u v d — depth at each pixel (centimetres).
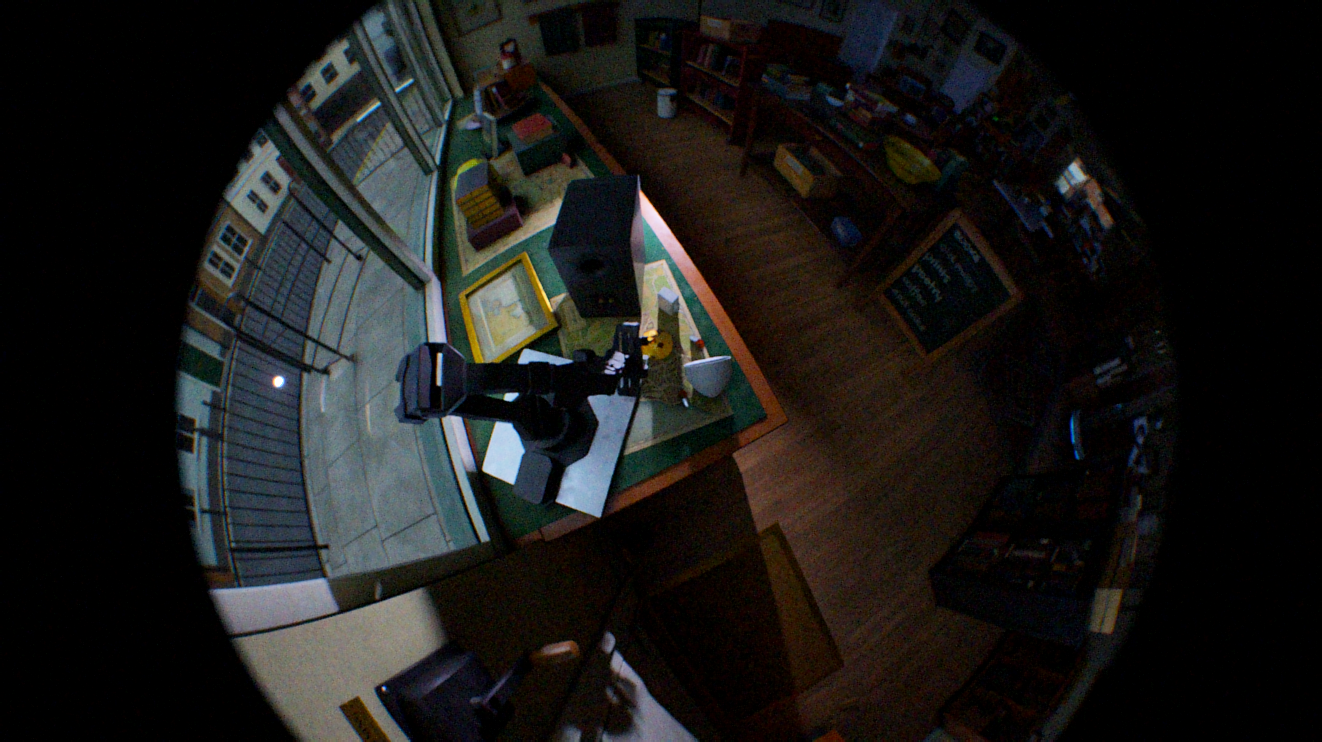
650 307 83.7
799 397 144.2
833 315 155.2
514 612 42.2
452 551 47.6
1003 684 68.7
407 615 21.1
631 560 89.3
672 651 114.7
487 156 101.1
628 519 130.2
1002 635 106.5
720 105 174.9
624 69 205.8
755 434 77.1
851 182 187.5
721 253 161.4
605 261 58.8
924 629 115.6
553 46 139.3
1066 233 149.8
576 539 91.9
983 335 161.0
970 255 84.2
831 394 145.0
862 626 118.5
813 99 104.9
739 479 135.2
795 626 119.3
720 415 77.7
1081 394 133.1
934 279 107.0
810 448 138.9
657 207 168.9
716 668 114.1
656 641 104.7
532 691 31.7
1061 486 75.7
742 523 131.0
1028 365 159.0
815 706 106.9
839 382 146.6
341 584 18.7
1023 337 165.6
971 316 98.1
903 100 161.5
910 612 119.0
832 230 148.3
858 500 133.8
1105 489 39.2
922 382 148.9
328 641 8.7
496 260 87.4
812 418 142.1
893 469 137.4
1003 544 92.4
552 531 70.4
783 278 159.1
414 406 30.0
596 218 55.2
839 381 146.7
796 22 157.0
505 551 66.6
